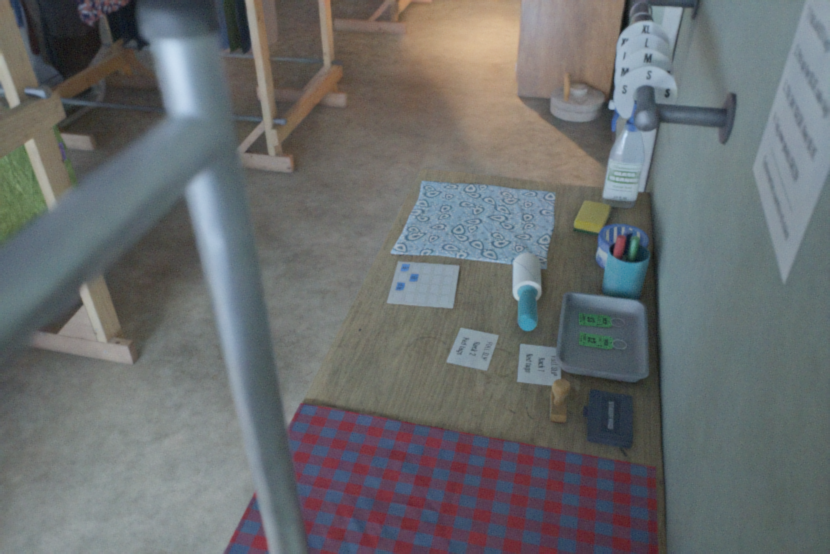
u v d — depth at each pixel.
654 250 1.548
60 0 3.386
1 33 1.864
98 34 3.765
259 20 3.290
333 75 4.242
